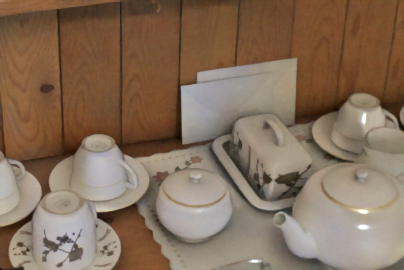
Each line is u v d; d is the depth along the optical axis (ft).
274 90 4.509
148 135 4.473
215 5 4.221
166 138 4.513
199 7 4.205
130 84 4.307
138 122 4.422
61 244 3.525
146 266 3.670
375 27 4.519
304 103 4.630
